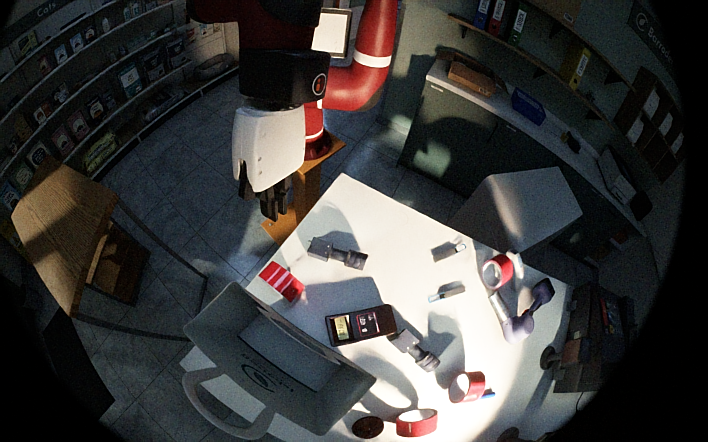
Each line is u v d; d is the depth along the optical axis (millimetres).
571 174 1007
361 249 579
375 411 263
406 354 377
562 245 1288
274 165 284
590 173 907
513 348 324
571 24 633
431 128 1602
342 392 213
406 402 275
